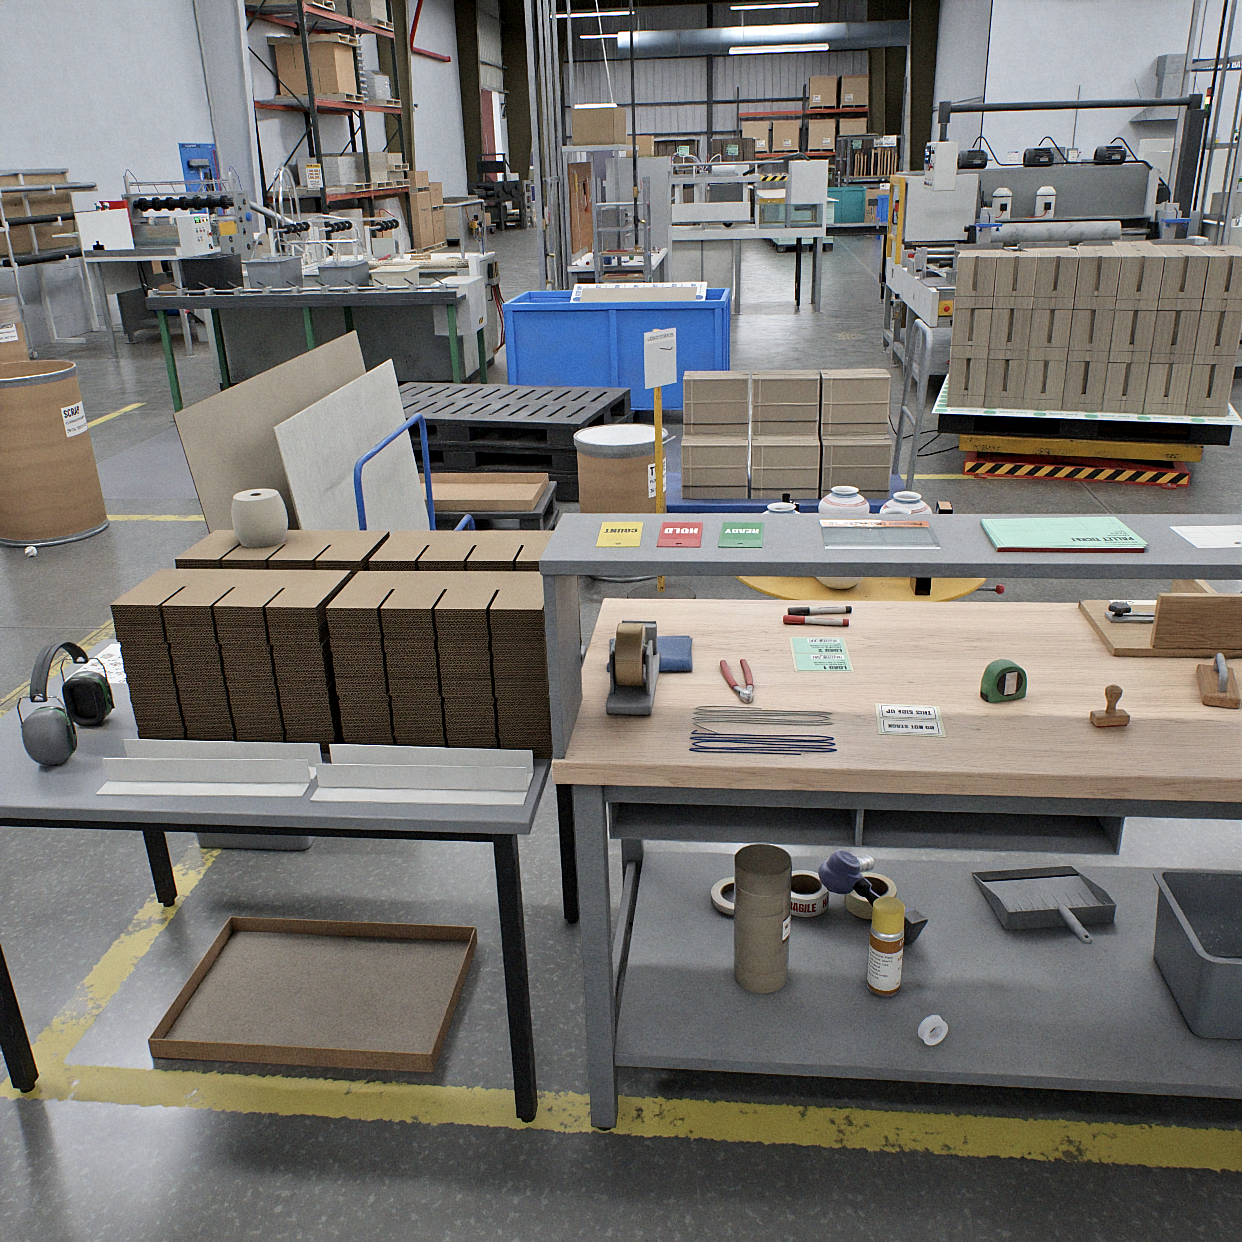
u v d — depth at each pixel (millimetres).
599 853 2008
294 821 2012
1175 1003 2267
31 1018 2616
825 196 12832
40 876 3143
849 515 1941
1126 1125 2239
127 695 2482
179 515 6364
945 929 2502
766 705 2081
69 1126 2317
